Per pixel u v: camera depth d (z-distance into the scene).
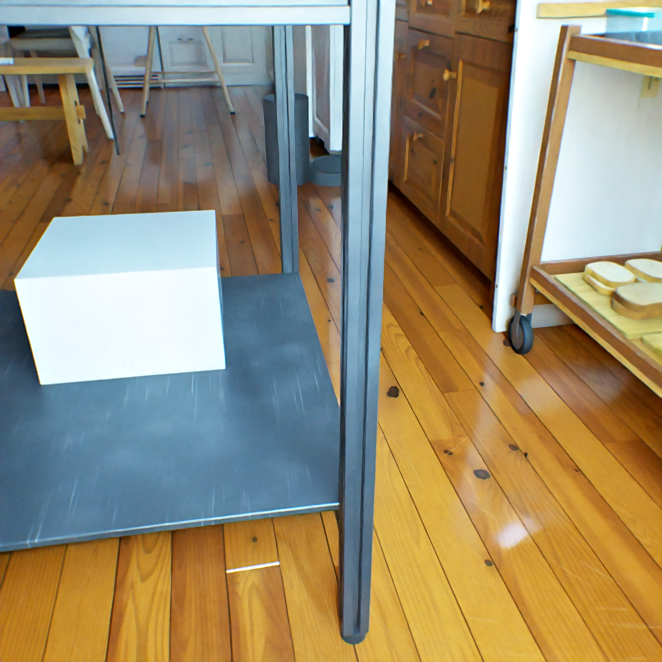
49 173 3.089
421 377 1.539
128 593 1.007
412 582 1.024
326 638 0.939
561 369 1.571
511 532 1.115
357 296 0.667
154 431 0.985
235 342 1.221
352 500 0.800
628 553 1.077
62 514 0.836
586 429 1.366
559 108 1.347
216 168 3.184
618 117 1.578
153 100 4.838
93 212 2.595
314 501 0.854
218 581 1.026
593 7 1.454
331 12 0.539
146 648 0.927
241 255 2.206
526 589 1.013
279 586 1.017
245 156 3.392
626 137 1.601
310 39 3.322
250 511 0.838
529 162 1.574
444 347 1.663
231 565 1.053
